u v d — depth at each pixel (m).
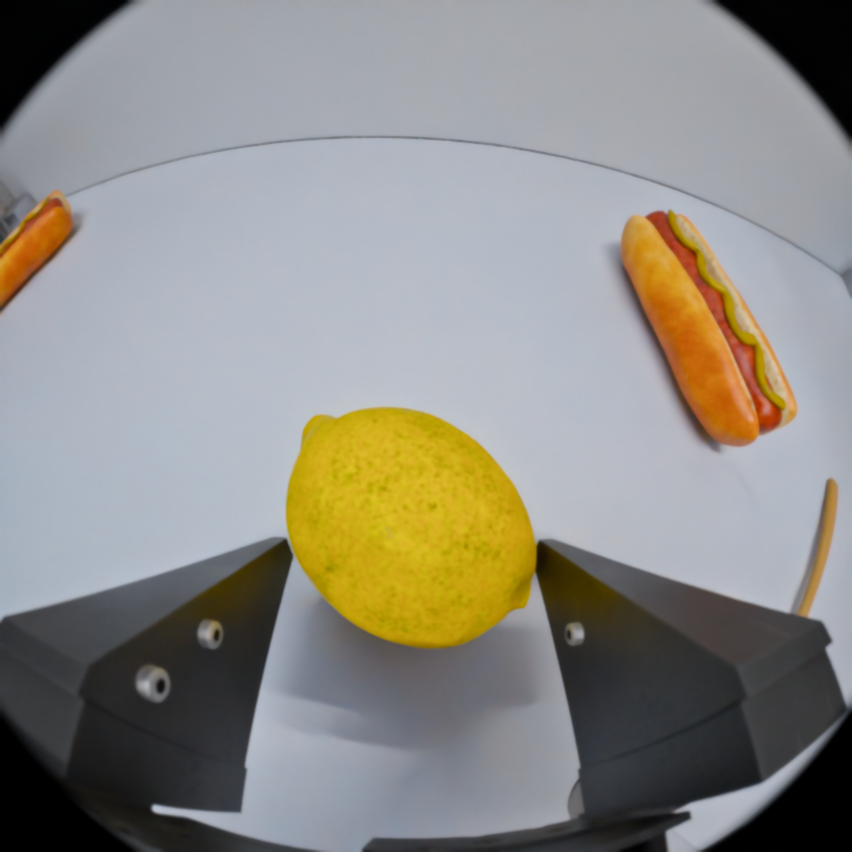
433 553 0.090
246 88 0.199
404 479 0.097
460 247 0.211
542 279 0.205
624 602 0.063
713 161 0.207
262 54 0.172
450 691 0.137
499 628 0.147
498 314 0.196
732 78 0.128
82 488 0.160
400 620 0.093
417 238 0.213
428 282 0.202
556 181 0.239
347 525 0.094
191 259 0.210
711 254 0.162
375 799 0.117
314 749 0.126
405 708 0.135
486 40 0.165
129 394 0.179
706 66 0.130
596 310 0.199
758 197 0.219
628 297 0.204
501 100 0.212
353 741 0.128
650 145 0.217
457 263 0.207
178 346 0.189
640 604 0.059
